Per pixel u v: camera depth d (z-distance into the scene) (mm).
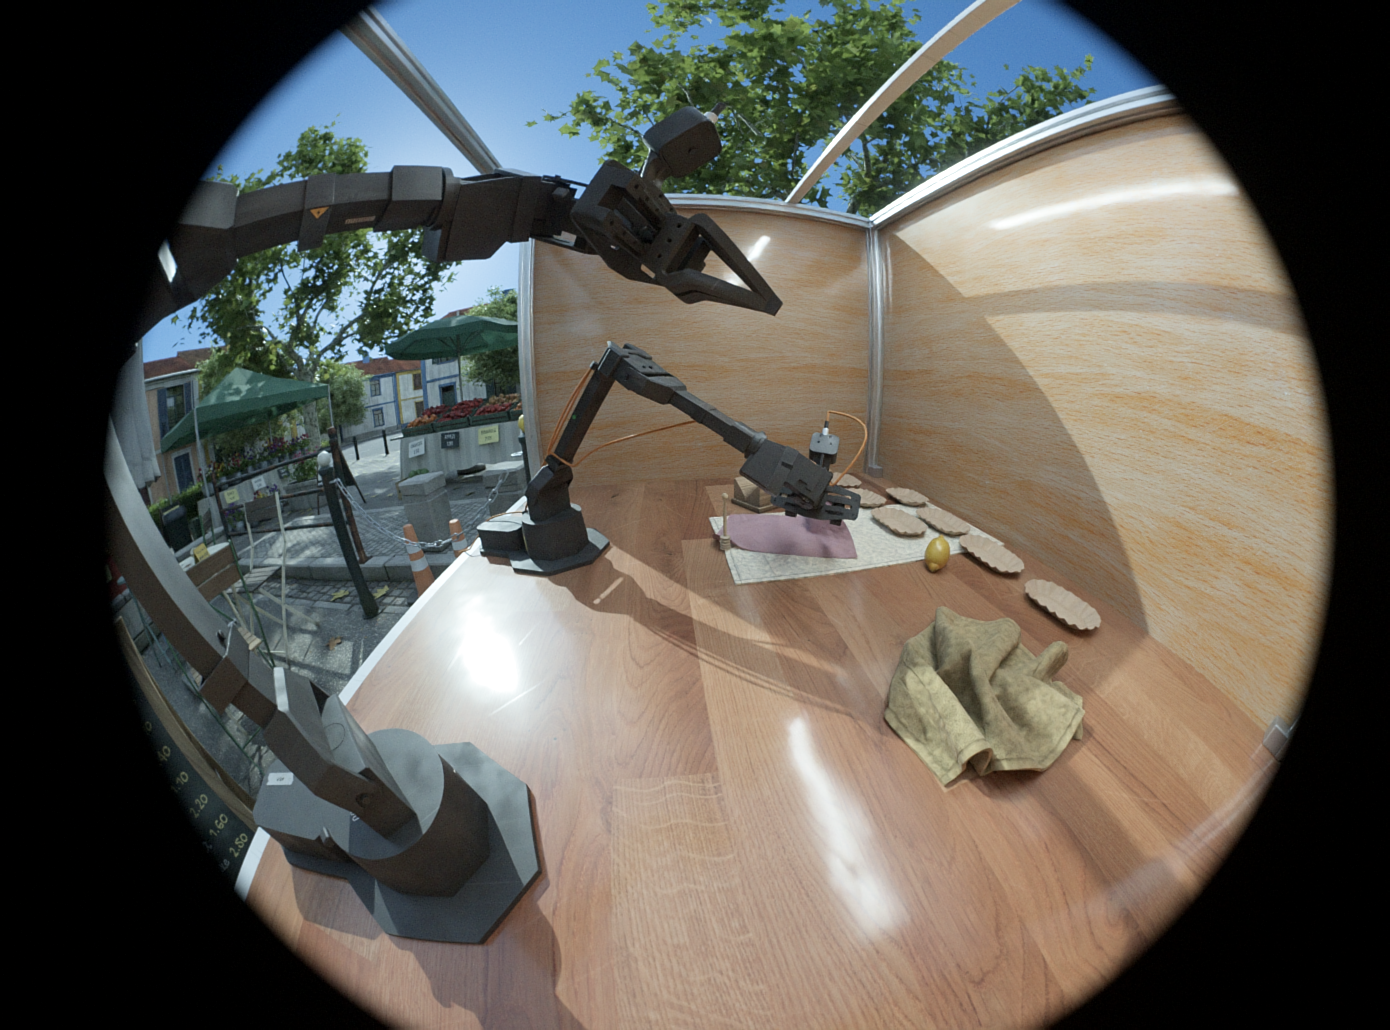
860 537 727
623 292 960
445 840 124
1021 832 147
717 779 259
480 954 73
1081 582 461
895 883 147
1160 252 165
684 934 126
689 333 1036
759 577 588
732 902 151
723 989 84
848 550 661
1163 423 267
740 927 131
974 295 650
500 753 258
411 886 90
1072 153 217
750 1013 65
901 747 270
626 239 163
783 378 1127
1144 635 294
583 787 241
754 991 82
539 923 115
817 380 1144
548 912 126
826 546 689
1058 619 392
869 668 381
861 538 722
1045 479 552
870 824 201
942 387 848
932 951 83
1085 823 120
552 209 196
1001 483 682
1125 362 319
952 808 195
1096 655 303
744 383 1115
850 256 1005
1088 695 251
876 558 635
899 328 987
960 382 775
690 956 109
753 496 890
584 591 553
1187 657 201
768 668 395
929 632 410
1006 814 170
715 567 632
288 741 66
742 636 453
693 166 193
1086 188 240
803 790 243
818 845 191
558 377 1017
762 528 781
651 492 1066
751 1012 65
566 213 195
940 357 832
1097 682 262
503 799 206
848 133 487
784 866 177
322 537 2090
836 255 1000
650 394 480
